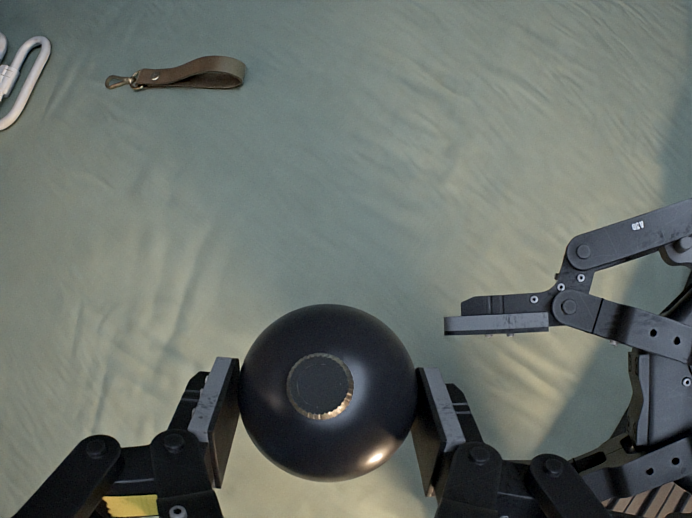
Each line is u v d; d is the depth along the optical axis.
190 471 0.086
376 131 0.429
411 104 0.434
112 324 0.400
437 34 0.447
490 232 0.415
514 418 0.389
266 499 0.377
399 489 0.379
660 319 0.117
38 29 0.454
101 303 0.403
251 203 0.418
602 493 0.120
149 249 0.411
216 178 0.421
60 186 0.420
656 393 0.118
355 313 0.131
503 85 0.439
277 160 0.424
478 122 0.432
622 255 0.129
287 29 0.447
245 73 0.439
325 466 0.114
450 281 0.408
